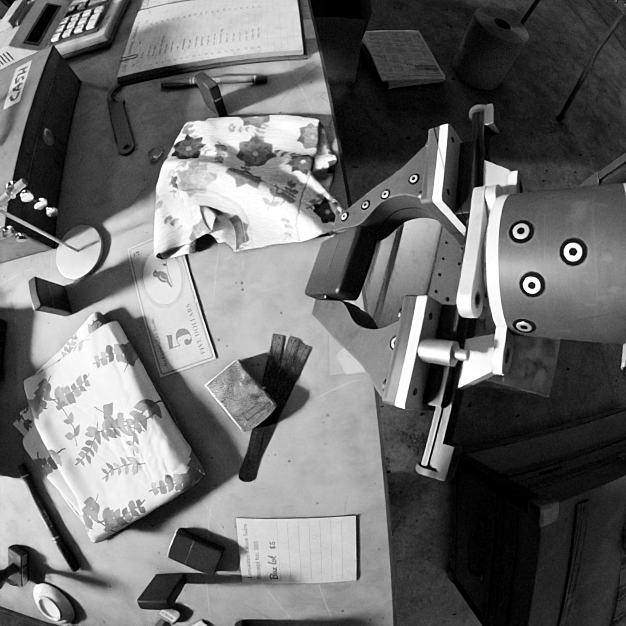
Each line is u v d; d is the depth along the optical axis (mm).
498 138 1223
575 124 1254
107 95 407
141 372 323
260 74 407
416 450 1013
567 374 1049
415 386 117
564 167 1205
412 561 938
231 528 308
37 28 383
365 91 1259
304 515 311
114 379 315
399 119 1232
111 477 299
